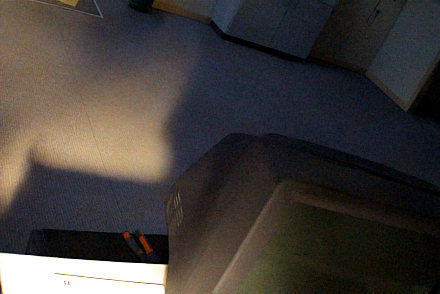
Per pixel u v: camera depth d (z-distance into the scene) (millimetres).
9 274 890
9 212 2036
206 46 4864
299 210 706
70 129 2741
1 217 1991
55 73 3174
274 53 5631
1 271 886
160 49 4289
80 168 2503
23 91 2837
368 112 5426
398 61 6378
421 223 750
